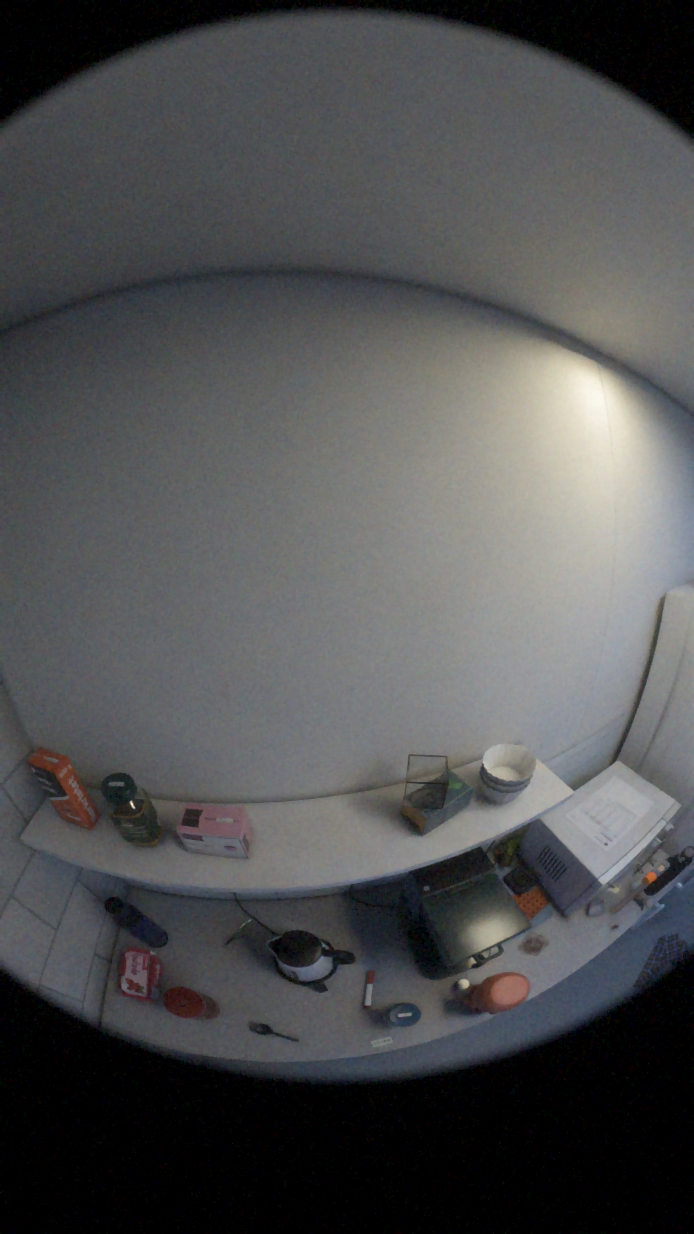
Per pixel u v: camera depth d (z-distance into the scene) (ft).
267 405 1.503
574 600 2.006
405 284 1.561
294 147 0.545
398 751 1.834
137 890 1.522
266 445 1.523
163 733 1.543
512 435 1.774
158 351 1.358
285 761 1.697
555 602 1.961
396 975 0.857
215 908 1.586
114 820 1.027
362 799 1.728
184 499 1.473
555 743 2.185
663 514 2.251
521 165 0.483
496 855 2.096
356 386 1.574
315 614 1.645
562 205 0.627
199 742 1.589
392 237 1.147
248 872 1.087
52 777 1.005
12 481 1.238
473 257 1.223
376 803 1.680
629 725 2.552
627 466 2.049
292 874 1.103
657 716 2.053
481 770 1.629
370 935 1.378
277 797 1.715
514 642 1.915
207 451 1.472
